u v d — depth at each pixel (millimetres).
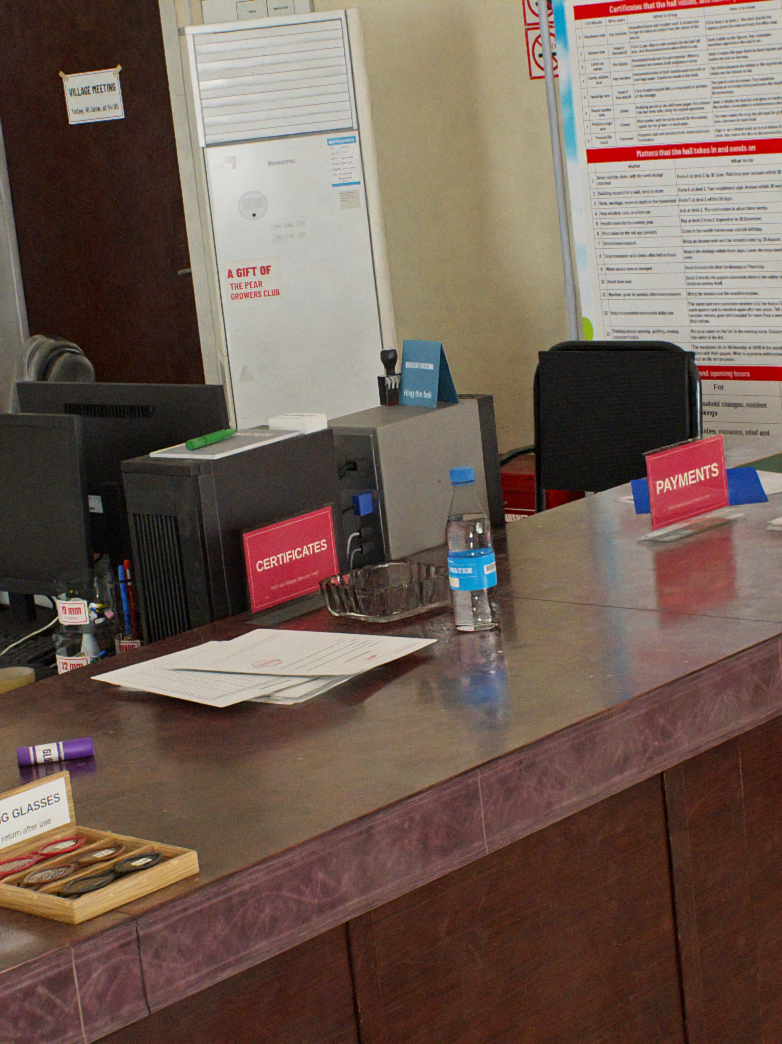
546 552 3922
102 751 3081
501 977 3086
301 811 2758
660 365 5808
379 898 2740
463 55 6554
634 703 3055
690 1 5851
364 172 6285
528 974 3124
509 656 3319
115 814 2821
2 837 2643
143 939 2493
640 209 6070
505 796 2889
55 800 2693
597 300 6222
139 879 2532
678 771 3321
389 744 2977
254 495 3769
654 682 3117
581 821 3185
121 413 4280
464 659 3329
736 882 3442
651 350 5832
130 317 7895
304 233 6280
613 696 3075
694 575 3660
